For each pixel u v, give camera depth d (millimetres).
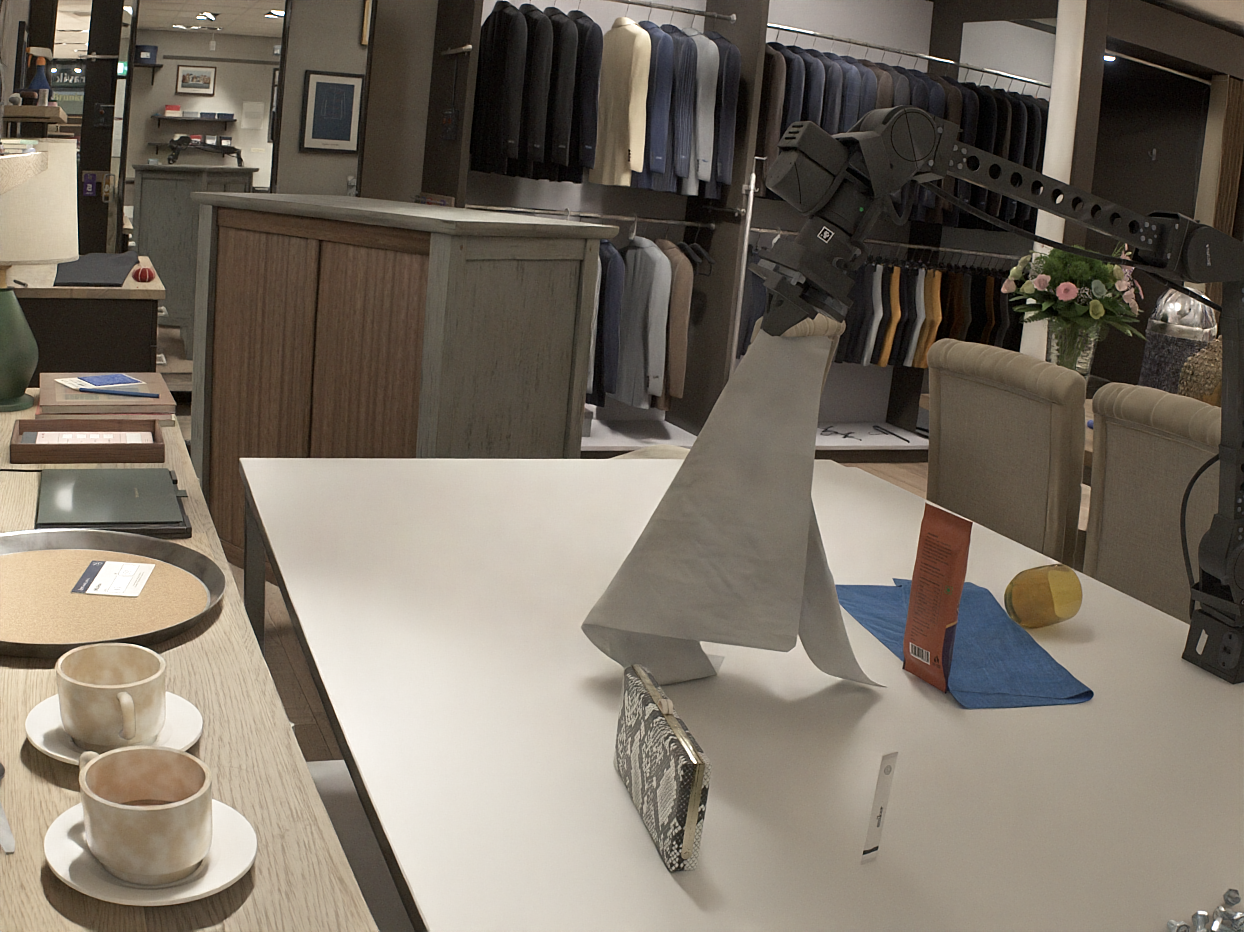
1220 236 1252
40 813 793
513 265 2609
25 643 1022
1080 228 5651
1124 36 5504
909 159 1152
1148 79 6860
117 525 1403
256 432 2980
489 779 1041
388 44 5413
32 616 1128
